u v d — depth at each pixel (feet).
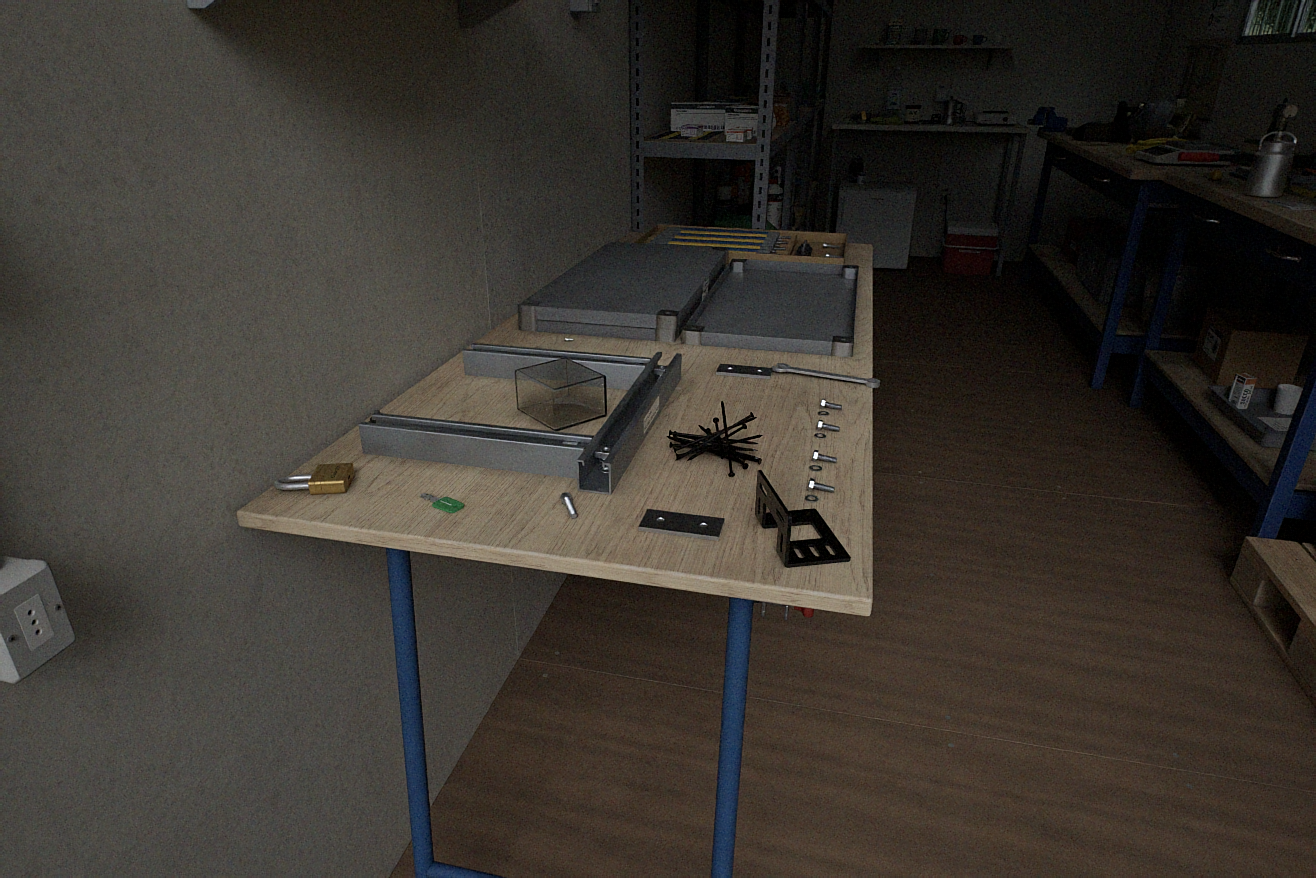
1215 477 9.016
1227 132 12.910
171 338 2.703
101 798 2.620
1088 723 5.663
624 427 3.712
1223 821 4.939
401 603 3.378
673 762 5.333
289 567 3.430
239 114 2.894
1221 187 8.642
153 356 2.640
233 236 2.926
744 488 3.208
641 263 5.989
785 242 7.216
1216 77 13.410
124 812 2.716
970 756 5.390
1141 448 9.681
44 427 2.300
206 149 2.764
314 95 3.275
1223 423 8.344
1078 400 11.038
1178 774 5.262
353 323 3.696
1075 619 6.716
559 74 5.826
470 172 4.652
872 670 6.144
